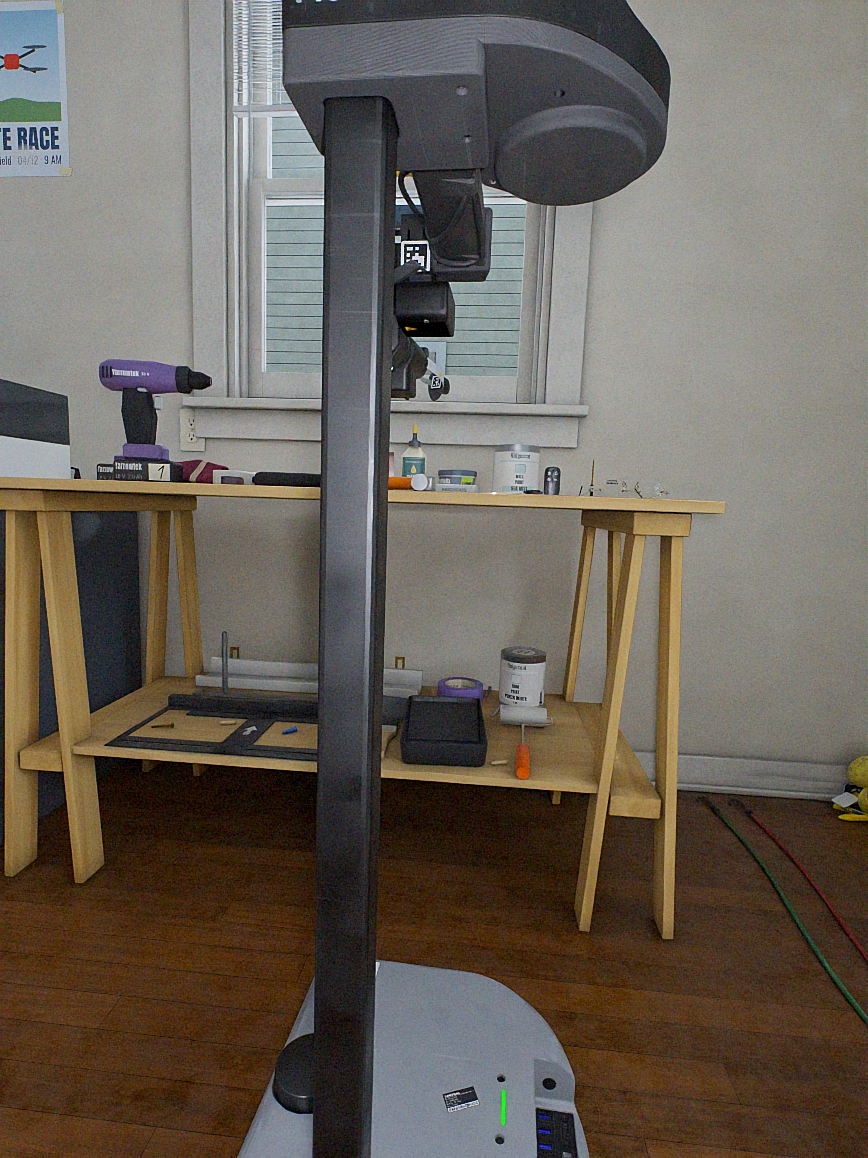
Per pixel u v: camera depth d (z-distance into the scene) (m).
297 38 0.326
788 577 1.541
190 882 1.149
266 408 1.581
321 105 0.348
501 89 0.351
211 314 1.575
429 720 1.252
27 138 1.581
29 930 1.008
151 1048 0.801
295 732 1.213
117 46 1.532
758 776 1.594
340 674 0.384
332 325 0.358
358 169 0.346
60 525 1.085
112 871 1.174
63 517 1.093
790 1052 0.830
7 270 1.629
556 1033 0.847
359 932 0.405
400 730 1.244
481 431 1.553
